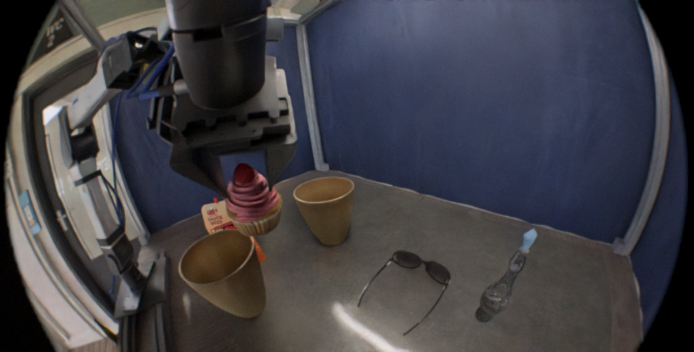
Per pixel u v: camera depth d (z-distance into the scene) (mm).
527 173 398
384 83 661
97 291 390
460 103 488
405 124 665
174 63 125
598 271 145
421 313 274
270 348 226
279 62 839
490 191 504
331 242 485
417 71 547
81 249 369
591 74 156
